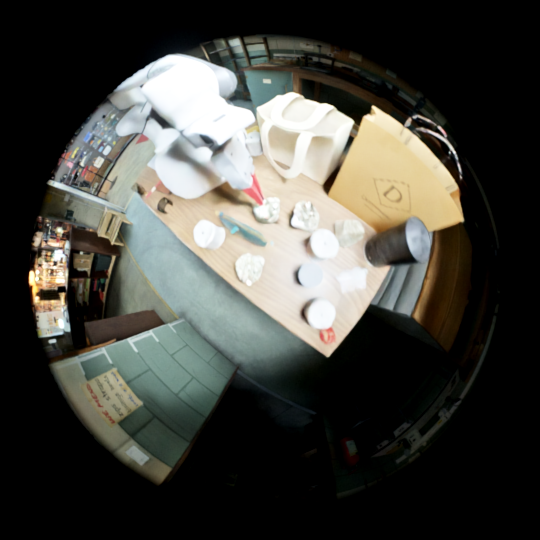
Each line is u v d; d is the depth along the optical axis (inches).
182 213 18.58
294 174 14.04
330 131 11.13
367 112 26.43
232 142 7.52
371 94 10.39
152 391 18.41
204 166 13.26
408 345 39.63
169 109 2.96
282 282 16.81
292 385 45.33
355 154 7.97
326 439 26.82
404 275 19.50
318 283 14.42
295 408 44.81
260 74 18.71
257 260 15.21
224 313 48.53
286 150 14.54
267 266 17.03
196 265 50.06
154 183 19.82
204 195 18.22
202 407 23.78
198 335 48.70
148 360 24.66
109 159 56.90
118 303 56.82
